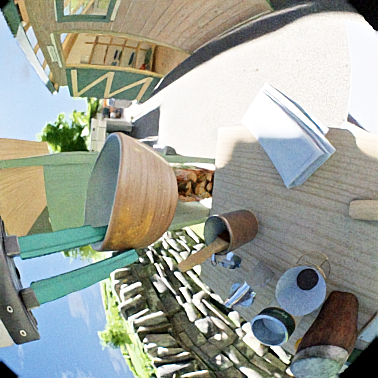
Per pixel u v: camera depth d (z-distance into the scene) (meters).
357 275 0.117
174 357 0.517
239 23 0.935
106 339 24.622
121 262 0.113
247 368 0.374
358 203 0.136
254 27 0.836
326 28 0.292
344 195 0.177
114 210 0.101
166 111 2.527
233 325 0.742
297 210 0.276
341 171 0.182
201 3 0.729
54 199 0.664
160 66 2.713
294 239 0.277
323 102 0.594
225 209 0.480
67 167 0.676
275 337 0.194
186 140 2.039
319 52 0.466
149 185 0.122
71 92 2.396
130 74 2.331
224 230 0.423
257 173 0.372
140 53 2.966
